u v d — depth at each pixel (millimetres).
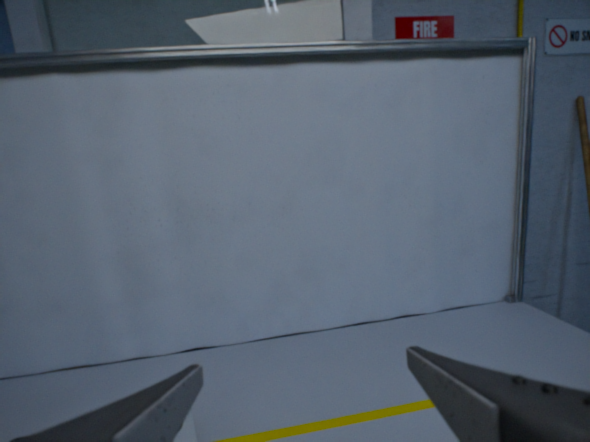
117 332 737
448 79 751
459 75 754
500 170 813
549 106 1084
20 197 655
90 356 740
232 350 757
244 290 765
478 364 627
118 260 710
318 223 763
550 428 52
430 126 761
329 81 708
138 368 714
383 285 822
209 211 717
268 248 759
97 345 736
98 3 800
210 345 781
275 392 599
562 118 1099
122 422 70
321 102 713
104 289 713
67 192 665
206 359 728
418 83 739
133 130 663
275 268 771
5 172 641
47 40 822
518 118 795
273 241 758
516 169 820
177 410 93
